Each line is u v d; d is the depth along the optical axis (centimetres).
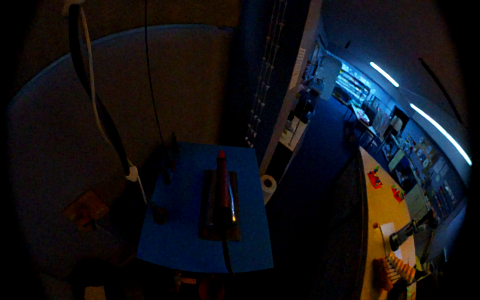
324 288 62.5
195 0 36.7
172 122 66.4
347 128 336.0
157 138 62.5
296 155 230.1
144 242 29.4
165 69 48.8
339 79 630.2
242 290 86.7
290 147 114.9
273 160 131.4
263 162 104.0
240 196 48.8
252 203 47.5
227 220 31.1
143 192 25.7
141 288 62.7
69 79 16.3
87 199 33.2
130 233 68.8
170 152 56.8
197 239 35.2
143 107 48.4
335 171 217.1
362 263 43.6
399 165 208.9
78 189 28.8
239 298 81.0
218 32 59.4
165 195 42.7
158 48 41.3
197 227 37.9
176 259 29.3
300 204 161.3
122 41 28.2
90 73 8.2
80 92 21.9
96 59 23.0
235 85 89.0
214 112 91.5
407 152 203.4
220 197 32.2
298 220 144.6
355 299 28.4
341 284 49.8
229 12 51.2
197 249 33.1
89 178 34.0
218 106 91.7
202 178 51.2
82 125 26.3
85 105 25.3
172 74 52.9
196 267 29.2
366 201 77.8
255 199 48.8
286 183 183.5
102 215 43.0
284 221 142.7
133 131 48.7
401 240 32.7
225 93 90.7
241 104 92.1
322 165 223.1
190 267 28.8
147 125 54.1
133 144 51.2
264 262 33.1
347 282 46.0
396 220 57.6
